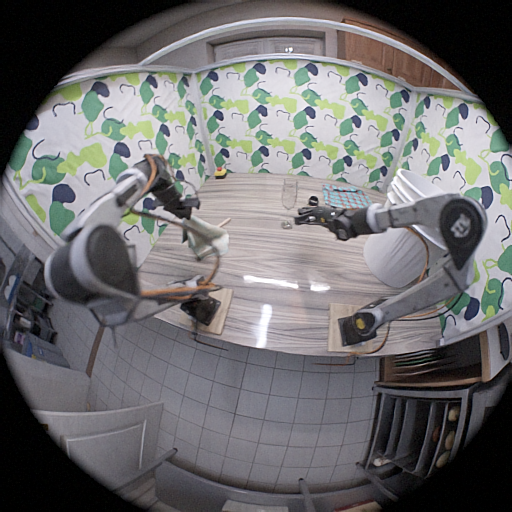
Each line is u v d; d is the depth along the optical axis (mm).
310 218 411
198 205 369
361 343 335
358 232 279
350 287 489
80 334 964
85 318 1094
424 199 118
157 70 230
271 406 780
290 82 468
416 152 454
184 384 860
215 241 626
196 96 547
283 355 993
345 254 571
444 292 113
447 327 303
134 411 459
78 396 456
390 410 517
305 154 849
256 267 555
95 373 755
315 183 914
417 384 401
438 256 279
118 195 124
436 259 292
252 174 1018
